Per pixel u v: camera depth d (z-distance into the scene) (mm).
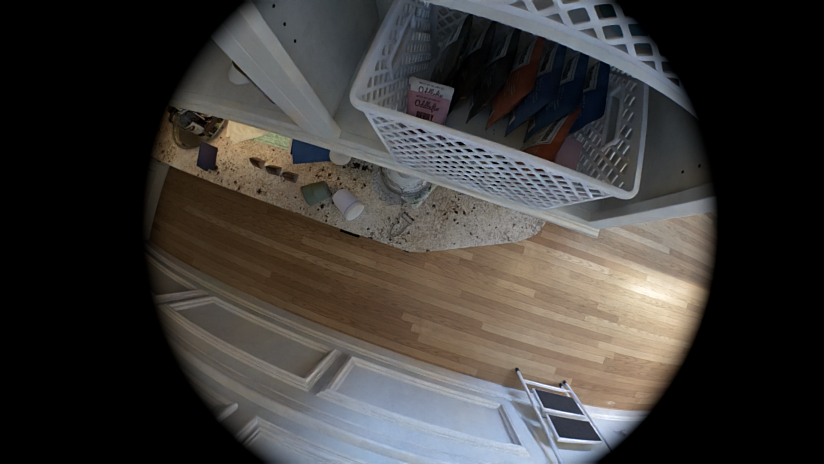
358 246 1889
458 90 408
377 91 314
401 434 1011
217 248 1876
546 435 1172
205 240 1881
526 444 1157
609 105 343
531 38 389
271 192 994
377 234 980
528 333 1833
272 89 349
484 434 1172
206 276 1819
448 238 981
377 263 1877
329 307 1841
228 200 1917
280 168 995
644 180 377
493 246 1897
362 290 1856
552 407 1406
